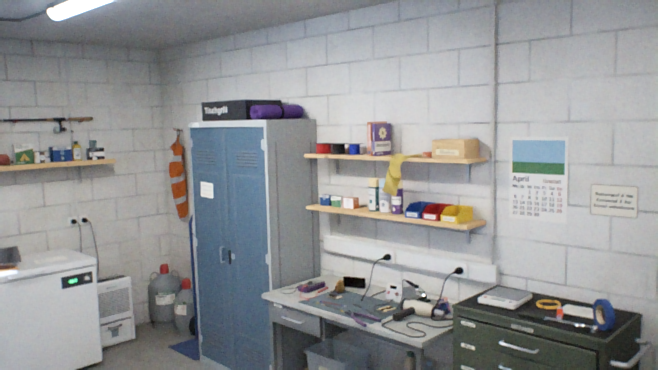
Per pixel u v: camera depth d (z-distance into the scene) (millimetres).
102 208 5011
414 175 3405
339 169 3830
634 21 2502
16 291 3976
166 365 4421
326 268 4009
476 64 3052
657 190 2503
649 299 2567
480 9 3006
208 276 4250
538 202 2881
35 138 4588
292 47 4036
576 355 2340
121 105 5078
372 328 2946
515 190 2962
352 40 3642
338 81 3760
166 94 5274
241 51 4442
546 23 2771
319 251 4030
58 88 4690
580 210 2743
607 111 2615
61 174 4747
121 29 4128
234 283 4026
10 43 4419
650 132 2500
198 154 4187
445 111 3214
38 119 4542
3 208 4453
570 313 2570
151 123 5292
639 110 2522
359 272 3792
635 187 2560
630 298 2623
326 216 3959
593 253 2720
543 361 2442
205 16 3707
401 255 3475
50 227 4710
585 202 2723
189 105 5024
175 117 5204
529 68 2852
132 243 5229
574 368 2351
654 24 2450
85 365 4353
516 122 2926
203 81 4839
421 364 2794
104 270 5057
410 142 3402
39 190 4633
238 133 3828
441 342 3384
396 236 3544
